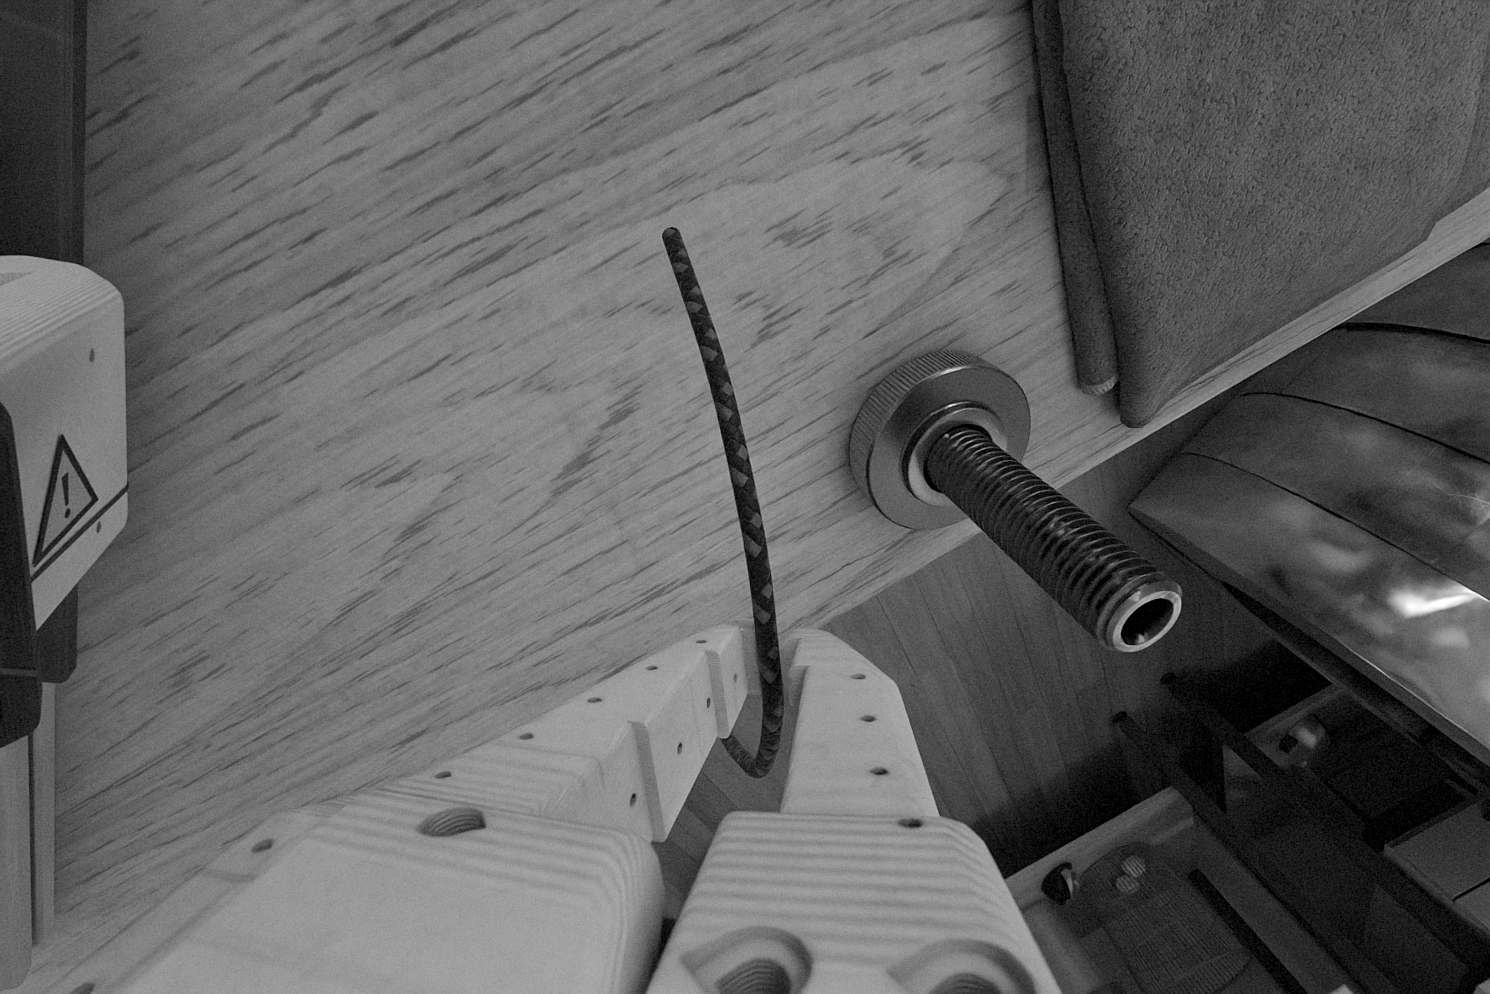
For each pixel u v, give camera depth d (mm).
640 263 163
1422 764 1651
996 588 1469
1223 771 1780
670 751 87
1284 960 1862
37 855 190
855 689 85
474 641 204
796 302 178
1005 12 156
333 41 127
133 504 159
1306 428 976
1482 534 788
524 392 171
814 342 185
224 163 132
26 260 91
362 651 195
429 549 185
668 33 141
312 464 165
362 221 143
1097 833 1725
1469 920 1267
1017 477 169
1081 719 1826
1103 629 139
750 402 189
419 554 185
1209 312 198
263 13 123
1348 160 183
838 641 100
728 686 102
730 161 157
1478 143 193
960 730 1698
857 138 162
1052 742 1844
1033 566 156
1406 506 841
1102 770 1998
